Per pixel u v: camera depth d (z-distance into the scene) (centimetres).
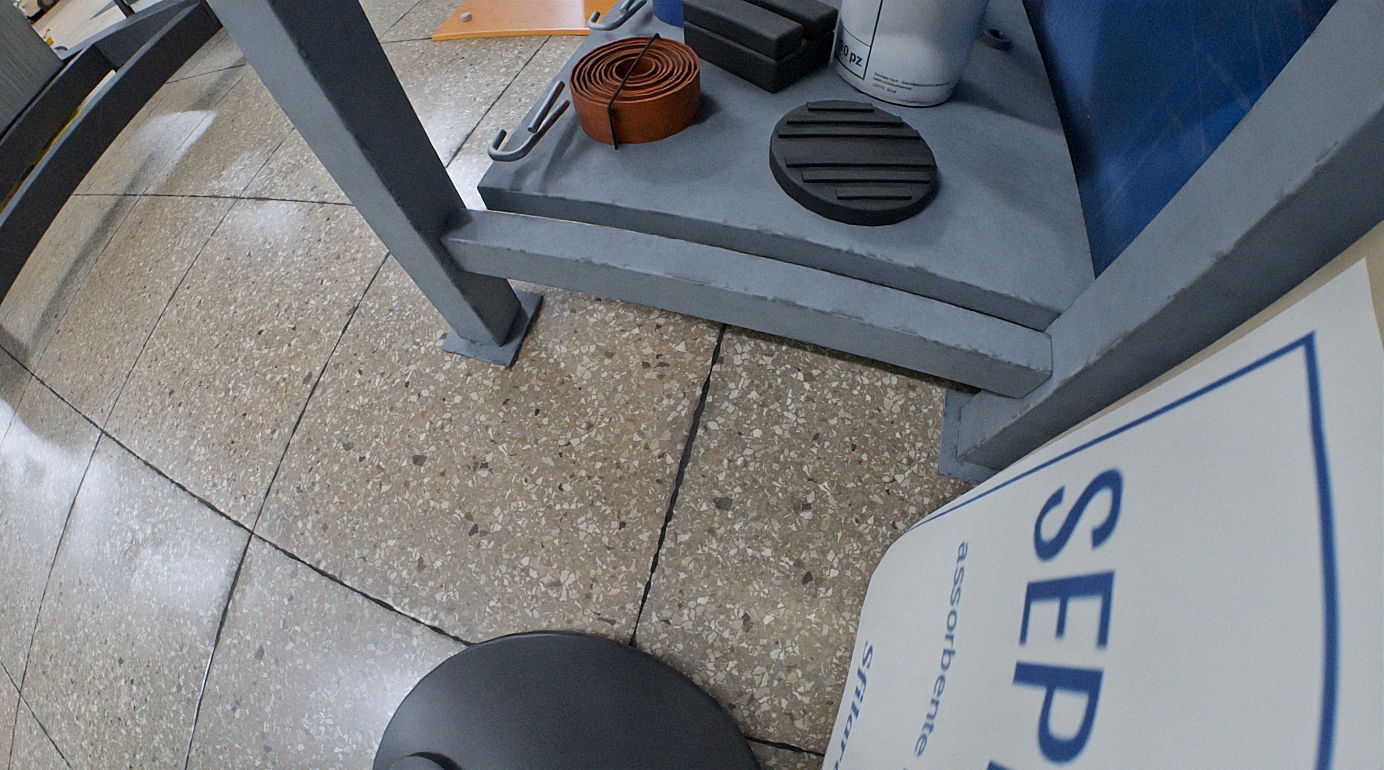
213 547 38.7
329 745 32.5
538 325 46.5
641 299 33.1
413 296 48.5
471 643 36.1
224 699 33.2
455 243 32.2
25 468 42.2
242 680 34.0
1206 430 9.8
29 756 27.3
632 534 39.2
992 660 15.7
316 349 46.6
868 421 42.2
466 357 45.5
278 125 64.4
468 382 44.5
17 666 31.4
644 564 38.3
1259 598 6.8
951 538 22.7
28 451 43.2
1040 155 33.0
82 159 51.8
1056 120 34.9
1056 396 27.2
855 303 29.0
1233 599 7.4
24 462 42.5
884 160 29.8
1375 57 6.2
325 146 23.3
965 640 18.2
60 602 35.3
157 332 49.3
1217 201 14.4
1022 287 28.2
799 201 30.4
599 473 41.1
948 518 24.6
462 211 32.8
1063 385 26.0
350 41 19.4
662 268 30.1
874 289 29.3
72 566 37.1
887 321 28.5
